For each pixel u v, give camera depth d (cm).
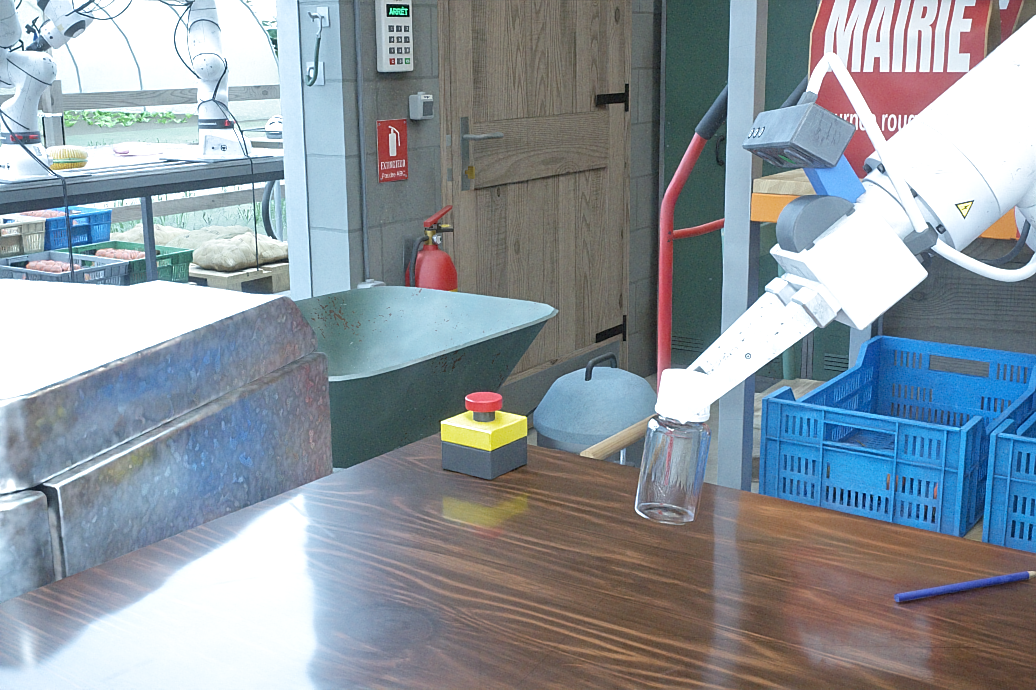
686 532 117.8
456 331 320.0
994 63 73.3
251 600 104.1
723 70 454.0
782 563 110.5
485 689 89.3
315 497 127.9
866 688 88.9
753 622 99.3
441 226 353.0
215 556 113.2
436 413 275.2
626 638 96.8
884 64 170.2
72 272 394.0
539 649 95.2
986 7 165.5
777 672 91.3
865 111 71.0
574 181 435.1
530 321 310.4
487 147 387.1
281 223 829.0
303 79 336.4
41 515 117.1
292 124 341.0
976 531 179.5
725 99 215.9
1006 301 220.2
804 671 91.4
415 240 363.3
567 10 418.2
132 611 102.2
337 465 260.6
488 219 394.3
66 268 583.8
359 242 342.8
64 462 121.9
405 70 345.8
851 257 71.6
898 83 169.6
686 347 484.7
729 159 177.2
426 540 116.5
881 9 171.7
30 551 116.5
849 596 103.8
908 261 71.8
